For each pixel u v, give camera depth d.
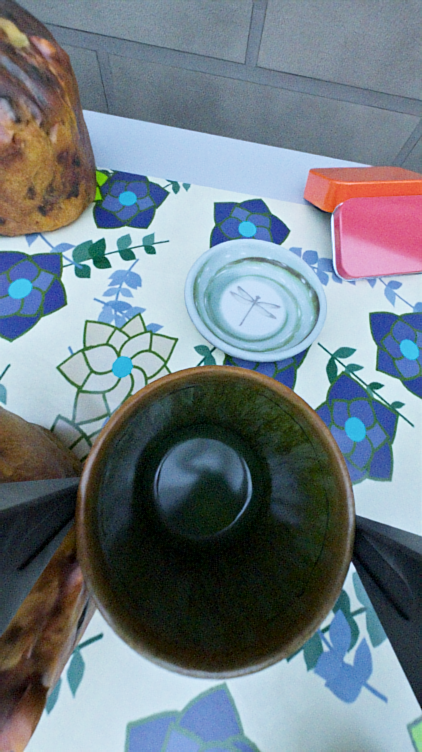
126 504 0.101
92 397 0.166
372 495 0.162
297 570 0.078
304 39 0.235
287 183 0.257
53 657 0.074
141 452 0.115
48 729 0.114
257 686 0.126
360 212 0.204
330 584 0.064
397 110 0.271
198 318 0.167
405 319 0.213
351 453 0.170
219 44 0.243
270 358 0.161
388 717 0.127
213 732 0.119
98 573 0.060
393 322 0.210
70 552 0.087
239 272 0.199
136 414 0.078
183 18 0.231
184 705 0.121
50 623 0.075
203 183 0.245
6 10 0.150
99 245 0.207
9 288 0.186
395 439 0.176
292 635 0.060
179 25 0.235
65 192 0.186
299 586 0.072
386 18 0.220
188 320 0.192
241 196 0.243
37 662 0.070
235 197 0.242
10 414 0.105
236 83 0.265
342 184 0.204
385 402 0.185
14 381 0.164
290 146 0.310
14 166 0.156
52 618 0.076
